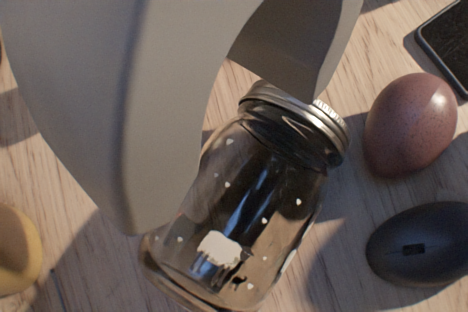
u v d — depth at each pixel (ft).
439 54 1.029
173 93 0.276
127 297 0.838
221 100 1.013
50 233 0.885
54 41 0.293
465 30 1.057
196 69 0.281
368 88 1.025
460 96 1.013
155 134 0.286
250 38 0.524
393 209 0.916
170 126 0.294
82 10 0.261
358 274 0.862
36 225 0.890
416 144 0.798
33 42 0.324
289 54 0.488
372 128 0.854
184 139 0.318
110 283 0.848
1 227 0.706
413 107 0.807
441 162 0.955
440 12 1.077
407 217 0.839
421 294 0.839
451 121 0.813
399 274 0.791
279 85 0.566
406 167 0.818
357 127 0.989
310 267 0.870
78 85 0.278
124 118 0.255
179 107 0.289
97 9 0.249
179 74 0.271
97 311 0.821
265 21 0.493
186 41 0.261
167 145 0.306
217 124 0.991
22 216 0.855
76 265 0.860
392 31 1.086
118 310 0.825
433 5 1.119
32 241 0.825
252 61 0.571
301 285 0.855
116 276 0.855
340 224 0.905
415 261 0.785
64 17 0.278
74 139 0.318
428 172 0.947
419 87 0.826
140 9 0.225
